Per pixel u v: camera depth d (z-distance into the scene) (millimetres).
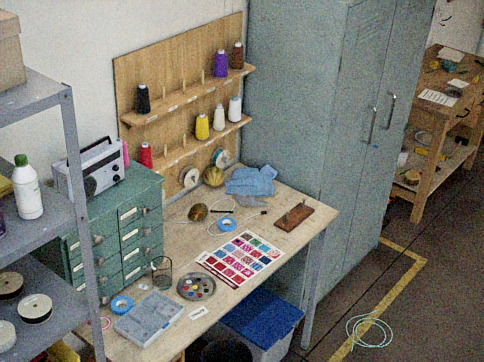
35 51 1833
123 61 2114
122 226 2072
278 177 2877
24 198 1512
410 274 3693
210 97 2597
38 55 1847
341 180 2931
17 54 1346
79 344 2613
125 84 2168
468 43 5197
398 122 3228
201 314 2162
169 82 2349
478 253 3883
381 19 2540
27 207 1529
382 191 3497
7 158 1914
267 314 2973
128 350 2019
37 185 1521
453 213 4216
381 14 2520
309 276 3129
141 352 2015
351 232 3356
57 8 1832
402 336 3292
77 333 2068
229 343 2893
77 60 1972
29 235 1507
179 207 2660
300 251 3005
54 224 1546
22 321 1741
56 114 1996
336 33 2331
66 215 1578
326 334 3277
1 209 1465
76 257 1953
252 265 2382
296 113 2633
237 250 2450
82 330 2078
